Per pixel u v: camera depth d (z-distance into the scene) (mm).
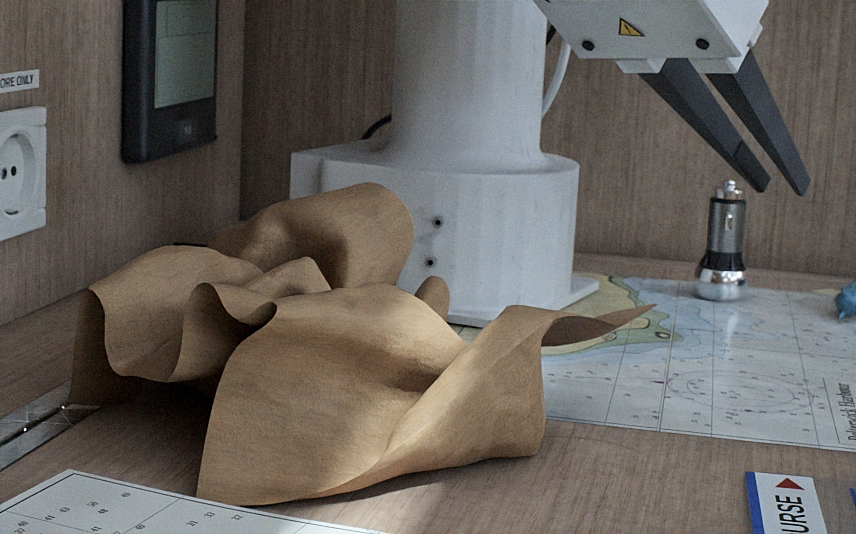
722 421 573
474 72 725
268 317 477
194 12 836
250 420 493
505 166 733
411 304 504
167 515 446
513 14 723
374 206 591
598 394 607
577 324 535
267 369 493
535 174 721
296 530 435
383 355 495
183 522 440
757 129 672
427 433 479
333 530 435
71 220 747
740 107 662
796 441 549
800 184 702
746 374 643
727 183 785
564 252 748
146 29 779
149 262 537
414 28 738
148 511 448
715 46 615
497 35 723
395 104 760
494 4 719
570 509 475
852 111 850
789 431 562
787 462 526
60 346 656
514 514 470
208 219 935
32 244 709
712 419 575
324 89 958
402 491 488
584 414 578
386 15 935
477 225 718
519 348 497
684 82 683
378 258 582
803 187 704
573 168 748
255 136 979
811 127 860
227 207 966
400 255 596
